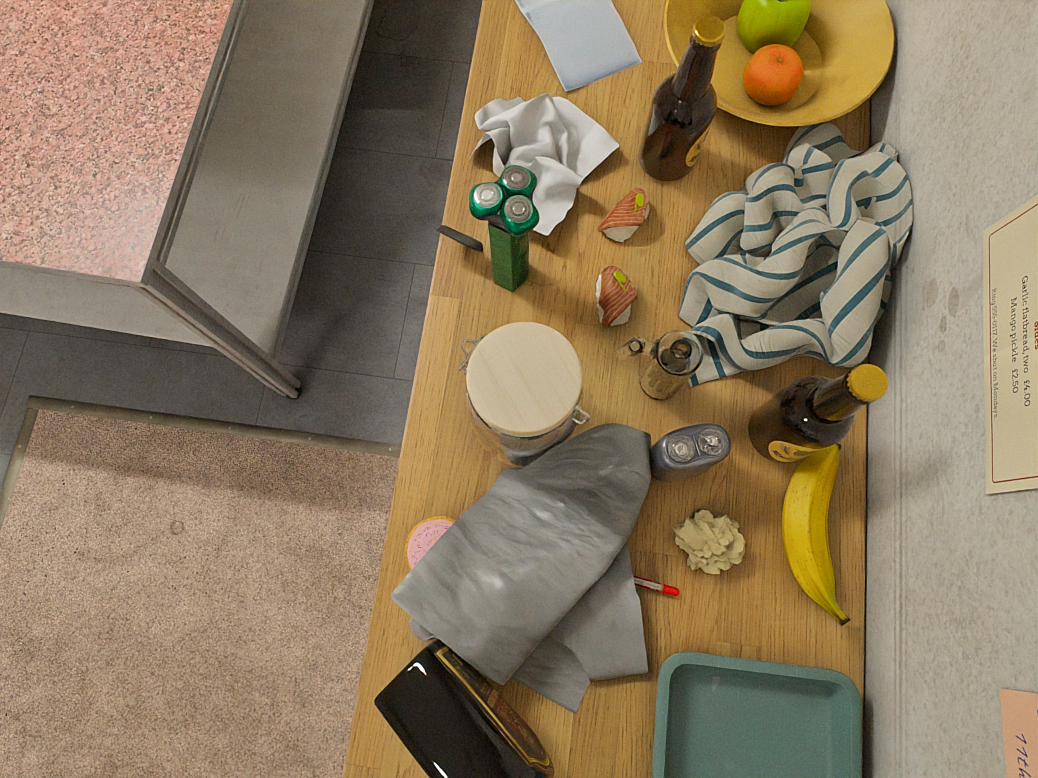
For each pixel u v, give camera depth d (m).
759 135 0.794
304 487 1.591
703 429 0.625
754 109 0.793
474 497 0.690
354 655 1.499
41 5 1.063
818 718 0.635
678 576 0.670
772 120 0.736
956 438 0.557
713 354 0.724
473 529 0.643
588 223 0.766
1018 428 0.483
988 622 0.491
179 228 1.501
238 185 1.527
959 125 0.613
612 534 0.634
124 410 1.636
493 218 0.600
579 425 0.708
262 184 1.528
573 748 0.632
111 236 0.964
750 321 0.725
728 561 0.655
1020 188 0.518
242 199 1.519
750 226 0.715
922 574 0.580
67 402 1.641
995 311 0.525
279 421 1.630
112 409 1.636
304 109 1.576
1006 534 0.484
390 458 1.607
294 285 1.507
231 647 1.504
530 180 0.598
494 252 0.673
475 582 0.614
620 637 0.640
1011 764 0.449
